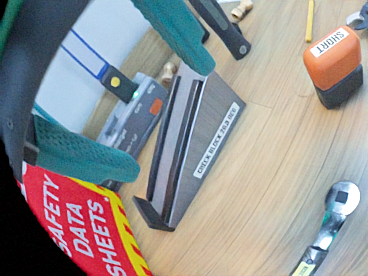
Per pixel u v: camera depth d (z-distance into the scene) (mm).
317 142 180
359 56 149
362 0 244
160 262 172
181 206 206
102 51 399
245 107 263
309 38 258
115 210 247
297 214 147
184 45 93
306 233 130
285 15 330
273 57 287
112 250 154
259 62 298
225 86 235
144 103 336
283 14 335
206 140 224
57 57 318
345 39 141
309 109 207
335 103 183
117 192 306
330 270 90
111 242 169
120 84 331
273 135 215
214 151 234
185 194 209
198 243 174
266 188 181
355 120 168
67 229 115
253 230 158
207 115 221
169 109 242
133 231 228
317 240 109
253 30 357
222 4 513
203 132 219
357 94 181
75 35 260
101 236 164
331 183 148
